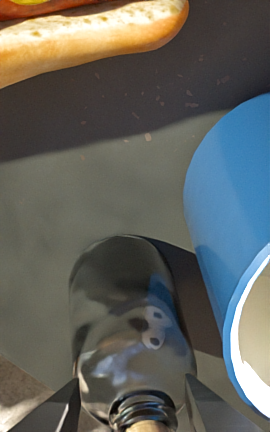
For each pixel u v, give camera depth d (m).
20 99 0.290
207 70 0.292
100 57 0.248
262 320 0.295
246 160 0.260
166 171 0.308
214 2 0.281
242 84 0.296
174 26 0.239
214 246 0.253
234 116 0.288
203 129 0.302
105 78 0.289
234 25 0.285
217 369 0.353
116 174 0.307
